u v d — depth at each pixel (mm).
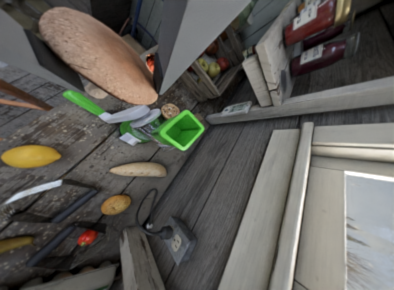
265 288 171
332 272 186
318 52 298
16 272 231
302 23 240
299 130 306
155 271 259
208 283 220
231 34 465
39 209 245
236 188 315
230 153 421
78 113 273
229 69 605
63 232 257
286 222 195
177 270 266
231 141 459
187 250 259
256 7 622
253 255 201
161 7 780
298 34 257
